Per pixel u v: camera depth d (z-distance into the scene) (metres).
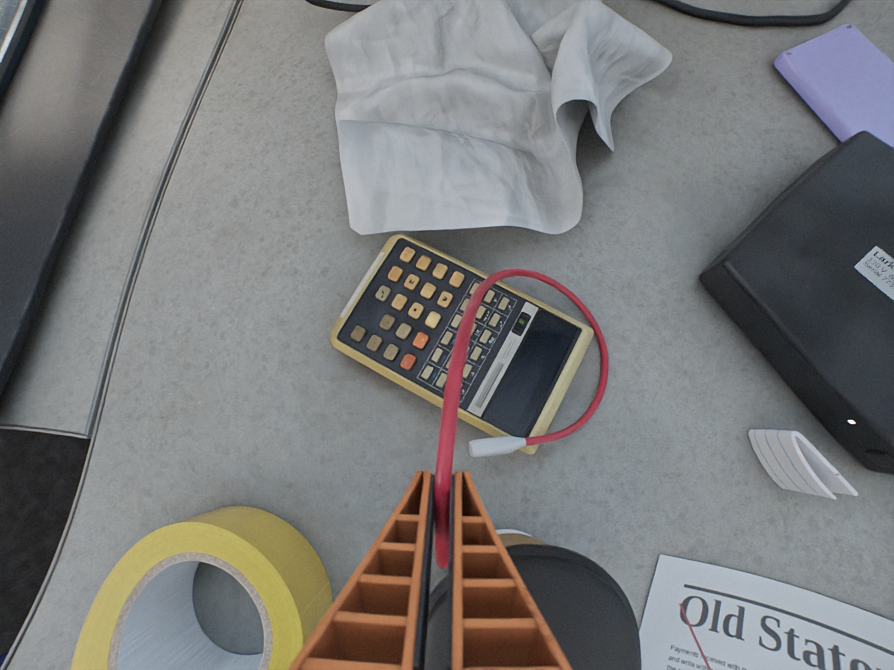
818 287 0.221
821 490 0.195
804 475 0.200
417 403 0.247
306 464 0.239
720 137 0.291
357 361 0.253
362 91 0.298
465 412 0.220
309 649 0.060
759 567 0.218
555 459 0.238
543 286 0.262
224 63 0.319
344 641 0.069
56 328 0.262
